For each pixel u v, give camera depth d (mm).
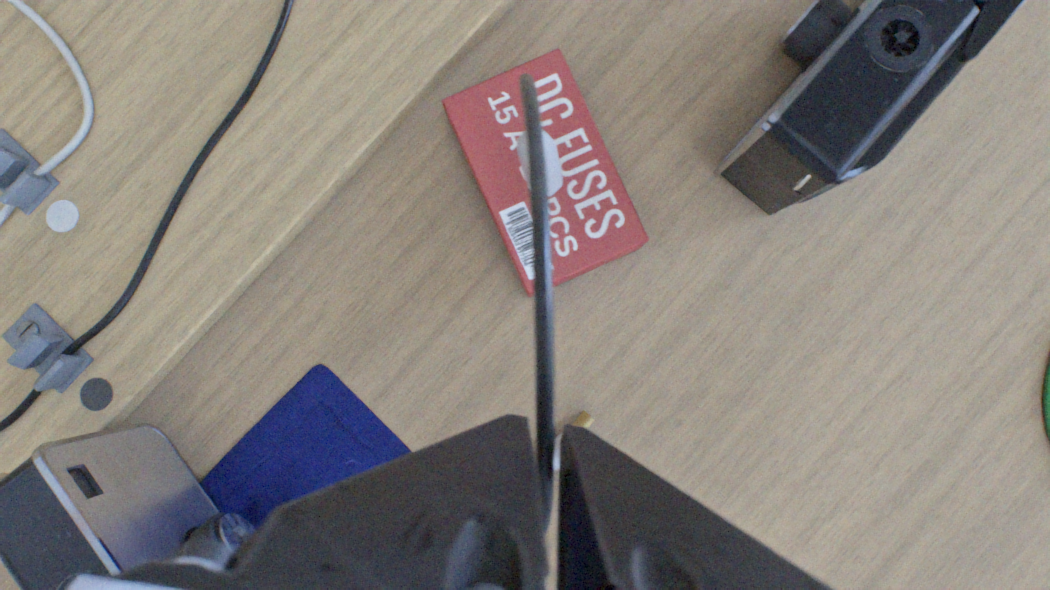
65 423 261
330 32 271
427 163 278
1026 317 267
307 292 274
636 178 275
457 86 280
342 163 266
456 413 269
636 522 90
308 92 269
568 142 254
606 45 280
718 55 278
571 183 253
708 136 276
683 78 278
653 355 269
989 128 273
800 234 271
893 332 267
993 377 265
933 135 273
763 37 278
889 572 260
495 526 82
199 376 273
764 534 262
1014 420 264
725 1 280
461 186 276
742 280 271
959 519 261
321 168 266
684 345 269
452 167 277
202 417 271
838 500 263
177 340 262
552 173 230
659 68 278
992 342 266
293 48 270
